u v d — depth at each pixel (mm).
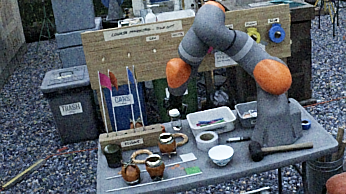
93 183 2789
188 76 1959
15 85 4674
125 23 3995
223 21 1726
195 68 2011
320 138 2004
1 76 4552
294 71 3769
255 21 2186
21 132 3493
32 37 6526
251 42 1800
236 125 2175
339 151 2489
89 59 1922
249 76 3617
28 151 3184
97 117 3661
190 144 2001
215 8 1721
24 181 2755
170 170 1784
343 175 2106
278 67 1816
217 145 1974
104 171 1768
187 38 1809
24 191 2632
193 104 3644
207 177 1730
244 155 1891
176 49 2075
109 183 1680
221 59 2183
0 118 3783
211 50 2103
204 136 2017
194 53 1804
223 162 1779
